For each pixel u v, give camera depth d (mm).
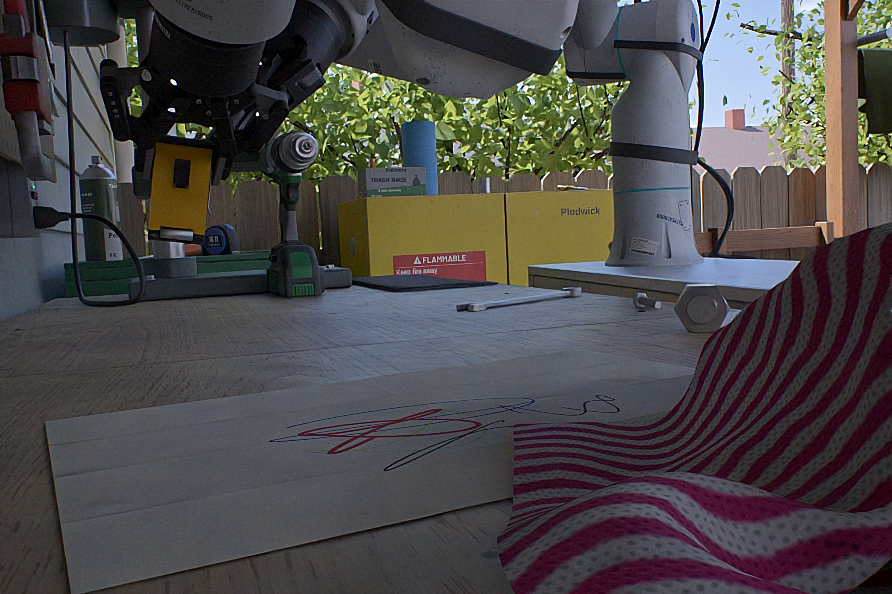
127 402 404
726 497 152
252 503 234
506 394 373
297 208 2910
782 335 230
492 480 245
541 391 376
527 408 341
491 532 204
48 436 333
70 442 321
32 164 769
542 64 428
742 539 146
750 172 3502
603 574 127
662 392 360
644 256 1290
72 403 408
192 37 527
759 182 3519
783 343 228
